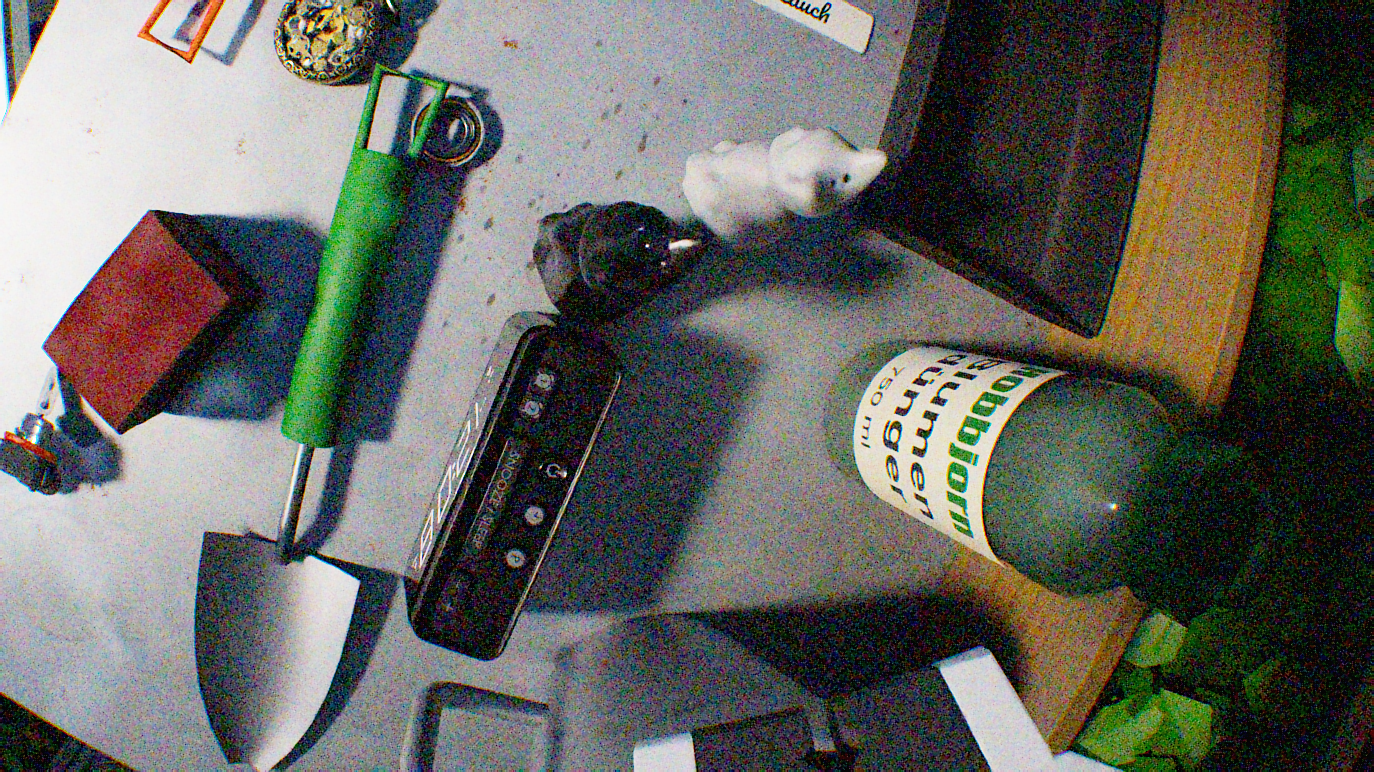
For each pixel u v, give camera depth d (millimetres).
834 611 384
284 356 342
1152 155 344
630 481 365
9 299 321
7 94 425
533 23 347
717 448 369
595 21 350
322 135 338
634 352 361
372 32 322
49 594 331
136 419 296
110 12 320
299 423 319
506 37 346
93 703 336
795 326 371
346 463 348
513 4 345
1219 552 167
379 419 349
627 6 352
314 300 321
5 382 323
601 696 290
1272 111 264
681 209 360
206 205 333
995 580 350
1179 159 321
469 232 349
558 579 363
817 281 371
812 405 374
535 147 350
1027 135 380
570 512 362
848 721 57
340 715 354
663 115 357
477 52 345
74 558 332
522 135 349
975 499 245
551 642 365
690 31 356
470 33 344
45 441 307
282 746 344
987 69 375
